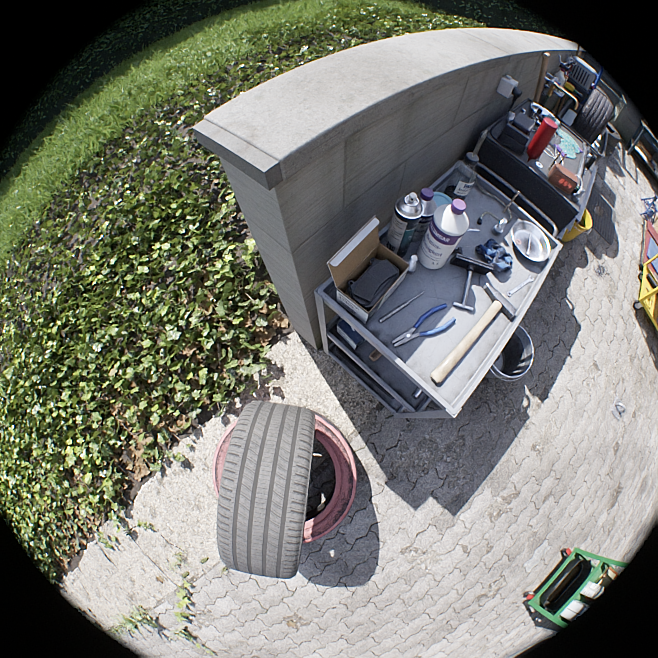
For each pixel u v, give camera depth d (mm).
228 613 1156
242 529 663
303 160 421
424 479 1395
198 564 1255
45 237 1846
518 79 828
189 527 1321
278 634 1115
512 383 1518
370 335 727
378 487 1390
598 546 1134
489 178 993
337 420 1490
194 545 1291
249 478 717
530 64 770
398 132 579
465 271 806
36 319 1656
